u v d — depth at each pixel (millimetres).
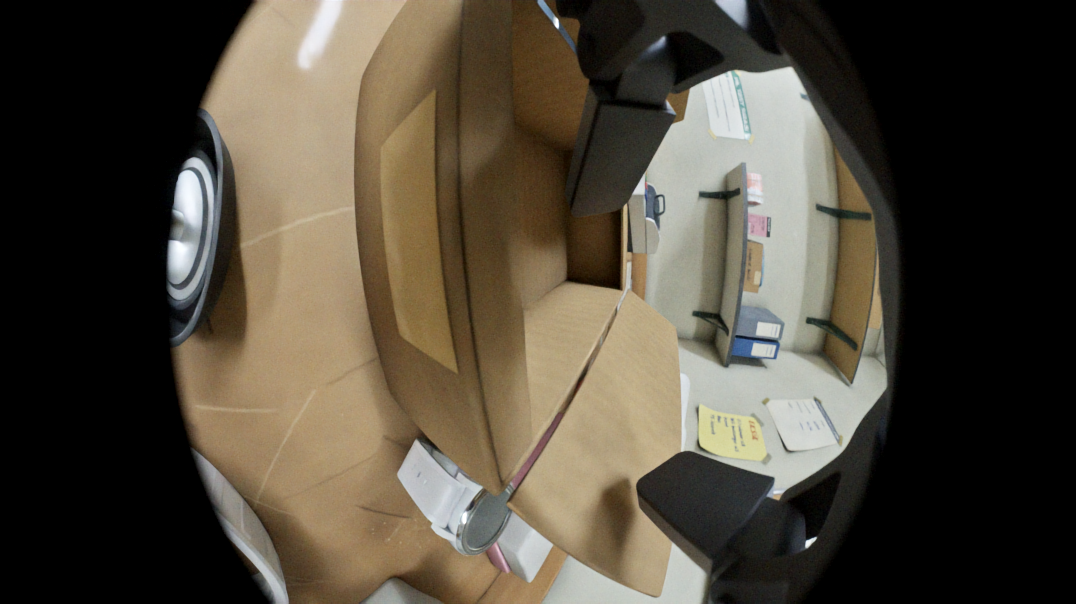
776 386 396
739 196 492
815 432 167
